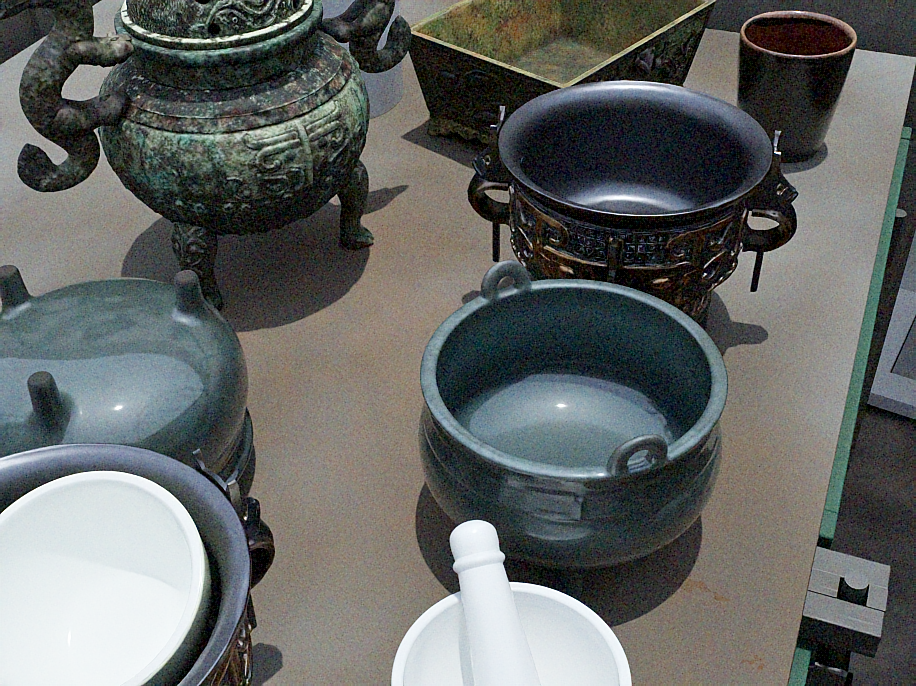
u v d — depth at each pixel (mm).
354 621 564
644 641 551
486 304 594
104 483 459
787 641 549
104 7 1161
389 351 726
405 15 1129
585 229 635
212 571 478
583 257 645
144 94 681
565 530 515
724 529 605
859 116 950
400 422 674
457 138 936
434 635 506
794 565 585
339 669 543
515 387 639
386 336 737
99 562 487
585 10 994
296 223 843
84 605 485
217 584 481
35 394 526
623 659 481
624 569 586
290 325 749
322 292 776
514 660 479
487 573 491
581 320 619
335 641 555
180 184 681
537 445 621
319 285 782
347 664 545
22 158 664
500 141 674
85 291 610
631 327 609
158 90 678
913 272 2727
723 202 618
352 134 715
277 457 654
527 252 679
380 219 845
